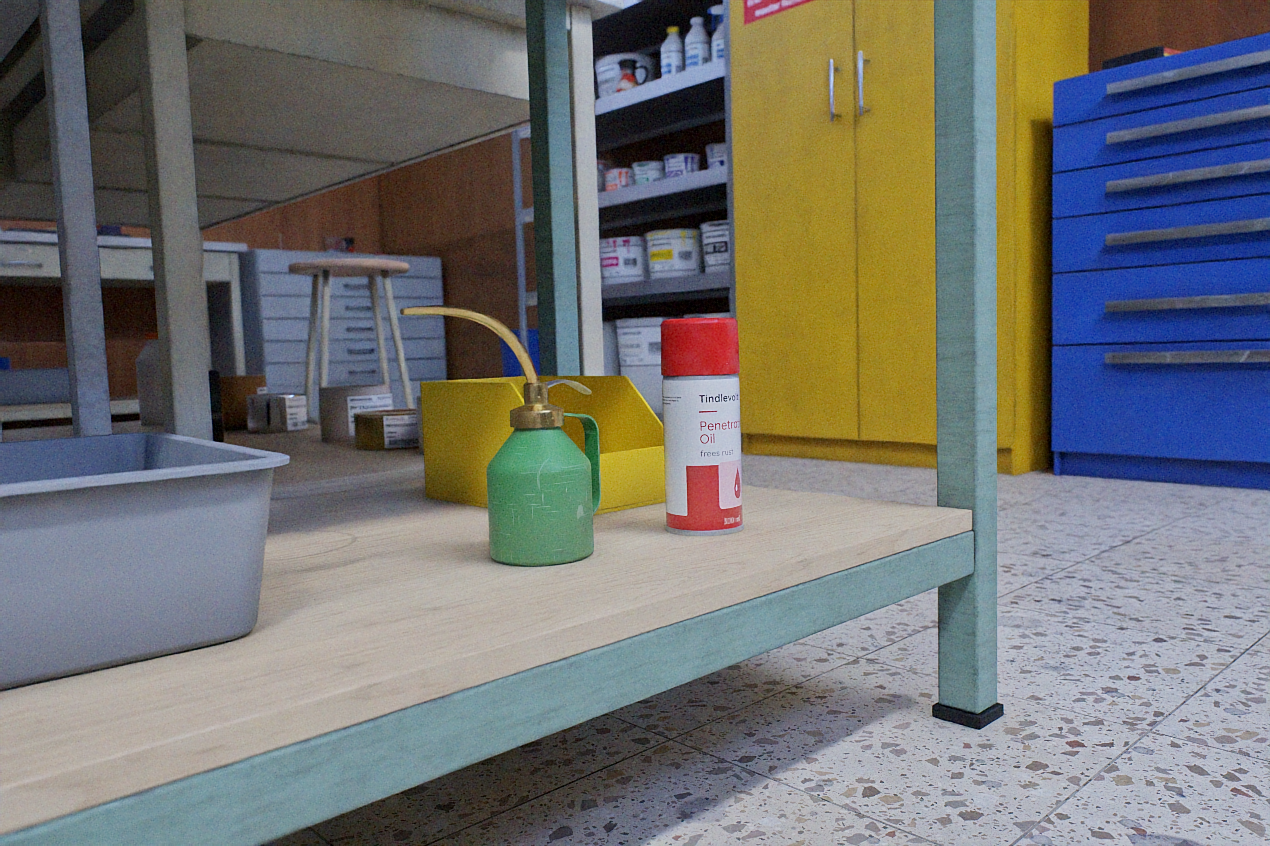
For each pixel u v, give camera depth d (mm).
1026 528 1738
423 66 1276
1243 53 2002
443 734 473
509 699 500
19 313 4411
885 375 2623
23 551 443
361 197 5555
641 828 698
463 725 481
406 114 1482
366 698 445
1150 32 2545
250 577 516
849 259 2679
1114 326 2233
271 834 414
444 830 704
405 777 459
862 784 755
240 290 4626
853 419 2711
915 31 2477
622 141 4058
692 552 705
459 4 1278
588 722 899
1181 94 2093
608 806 733
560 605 570
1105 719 867
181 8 1028
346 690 438
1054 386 2347
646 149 3973
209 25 1087
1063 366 2327
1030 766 777
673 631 583
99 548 464
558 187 1251
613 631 551
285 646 507
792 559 672
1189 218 2101
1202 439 2116
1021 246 2369
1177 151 2108
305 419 2039
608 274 3683
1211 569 1397
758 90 2867
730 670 1030
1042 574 1400
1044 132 2434
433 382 990
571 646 530
